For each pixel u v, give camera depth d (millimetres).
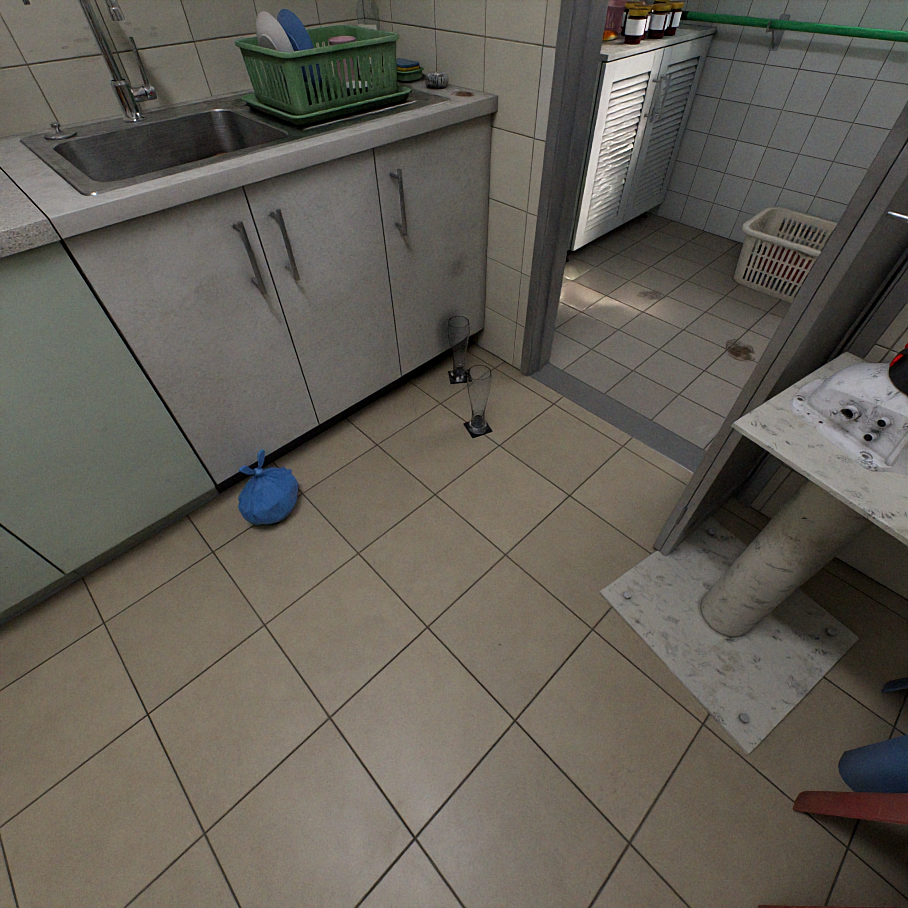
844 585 1294
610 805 982
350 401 1623
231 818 975
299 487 1538
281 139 1095
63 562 1207
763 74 2197
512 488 1526
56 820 976
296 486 1445
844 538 844
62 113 1189
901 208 718
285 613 1260
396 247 1410
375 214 1300
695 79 2333
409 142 1255
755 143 2352
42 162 1017
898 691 1118
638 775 1015
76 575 1324
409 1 1397
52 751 1057
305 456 1626
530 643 1201
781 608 1241
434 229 1475
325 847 943
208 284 1092
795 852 929
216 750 1055
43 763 1042
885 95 1961
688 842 941
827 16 1961
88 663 1181
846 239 689
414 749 1052
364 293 1418
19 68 1103
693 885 900
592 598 1278
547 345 1865
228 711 1106
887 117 1989
